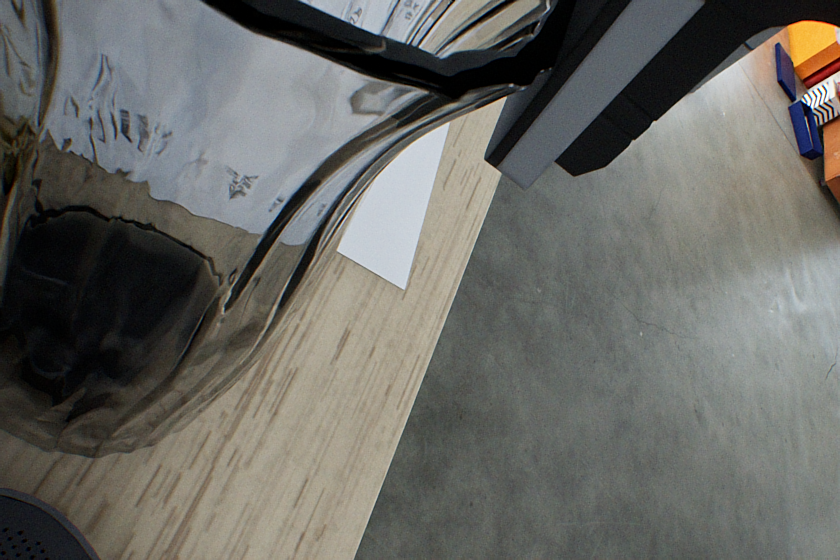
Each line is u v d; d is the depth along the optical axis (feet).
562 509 5.092
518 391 5.071
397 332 0.881
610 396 5.909
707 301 7.759
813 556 8.082
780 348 8.979
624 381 6.125
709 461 6.867
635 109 0.218
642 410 6.217
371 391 0.829
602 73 0.192
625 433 5.931
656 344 6.696
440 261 0.970
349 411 0.799
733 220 8.926
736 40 0.182
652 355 6.589
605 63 0.188
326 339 0.801
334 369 0.799
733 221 8.917
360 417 0.808
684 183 8.117
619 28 0.177
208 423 0.678
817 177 12.291
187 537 0.637
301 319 0.784
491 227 5.326
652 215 7.322
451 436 4.487
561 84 0.201
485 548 4.455
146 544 0.611
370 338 0.848
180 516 0.637
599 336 6.019
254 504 0.690
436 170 1.008
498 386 4.929
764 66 11.664
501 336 5.089
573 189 6.320
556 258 5.848
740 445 7.447
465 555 4.321
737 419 7.553
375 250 0.885
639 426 6.116
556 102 0.208
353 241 0.863
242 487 0.686
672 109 8.411
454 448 4.480
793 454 8.414
